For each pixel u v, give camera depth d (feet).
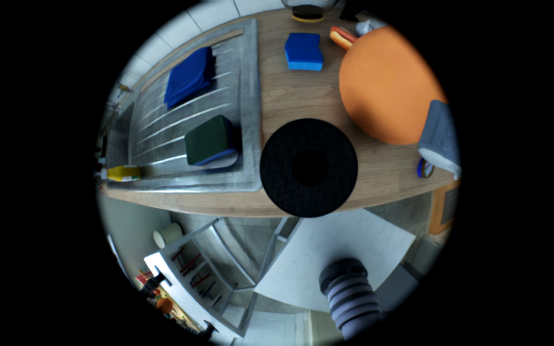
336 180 0.295
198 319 1.482
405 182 0.538
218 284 4.034
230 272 3.911
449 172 0.445
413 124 0.229
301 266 1.265
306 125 0.304
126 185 0.913
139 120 0.872
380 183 0.568
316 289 1.234
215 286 4.069
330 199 0.297
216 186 0.684
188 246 4.191
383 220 1.127
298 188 0.308
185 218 4.154
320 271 1.232
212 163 0.715
